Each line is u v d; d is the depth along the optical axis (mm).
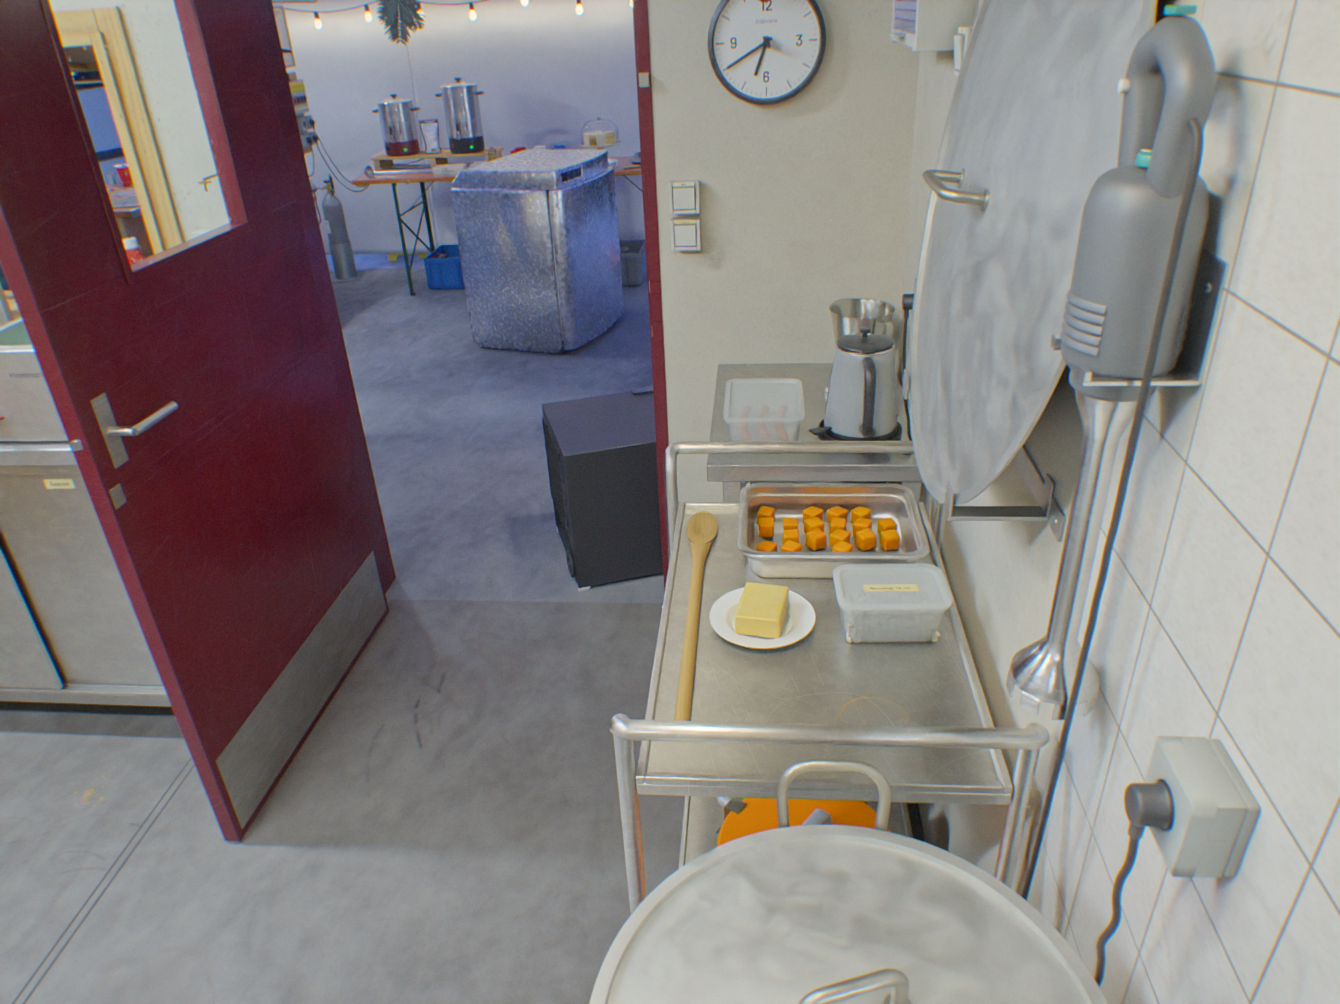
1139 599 892
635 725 1124
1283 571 644
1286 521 640
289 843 2198
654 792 1219
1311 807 607
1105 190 729
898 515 1766
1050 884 1156
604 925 1969
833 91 2171
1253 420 684
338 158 6732
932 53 1959
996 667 1430
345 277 6791
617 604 3013
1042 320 942
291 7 6264
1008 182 1042
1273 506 657
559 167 4761
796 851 987
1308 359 614
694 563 1641
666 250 2386
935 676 1376
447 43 6300
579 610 2992
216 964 1919
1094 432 829
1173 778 705
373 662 2799
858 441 1793
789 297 2419
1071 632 933
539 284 4967
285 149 2437
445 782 2353
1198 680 770
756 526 1782
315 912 2025
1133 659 905
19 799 2354
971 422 1137
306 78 6481
